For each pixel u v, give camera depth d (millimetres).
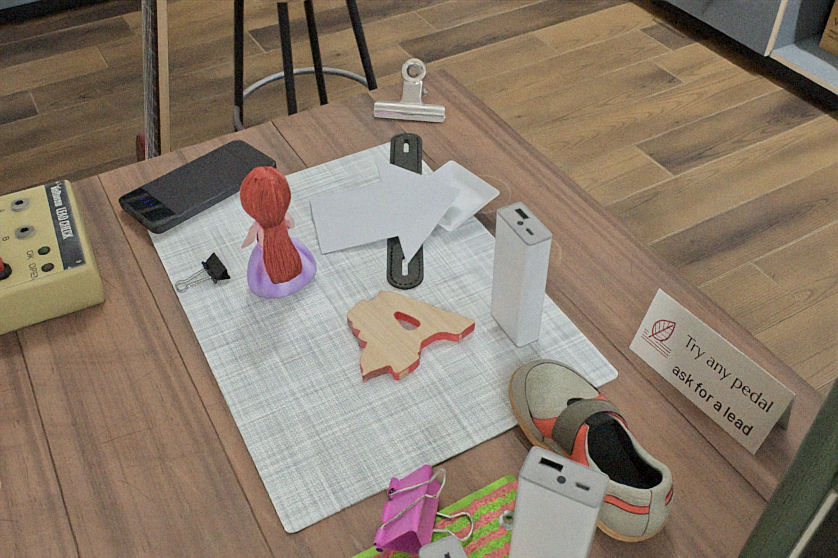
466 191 759
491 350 630
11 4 2585
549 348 630
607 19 2617
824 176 2012
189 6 2732
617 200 1958
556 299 672
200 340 642
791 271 1773
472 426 580
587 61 2430
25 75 2426
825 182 1995
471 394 600
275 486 547
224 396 602
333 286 683
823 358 1597
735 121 2190
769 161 2060
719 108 2237
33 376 622
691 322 584
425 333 630
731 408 569
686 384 596
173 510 538
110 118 2252
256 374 617
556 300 671
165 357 634
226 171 782
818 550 373
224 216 752
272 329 650
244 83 2372
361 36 1780
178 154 827
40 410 599
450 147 828
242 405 596
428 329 633
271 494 543
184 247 722
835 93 2147
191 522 532
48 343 646
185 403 601
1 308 632
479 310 661
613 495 499
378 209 736
